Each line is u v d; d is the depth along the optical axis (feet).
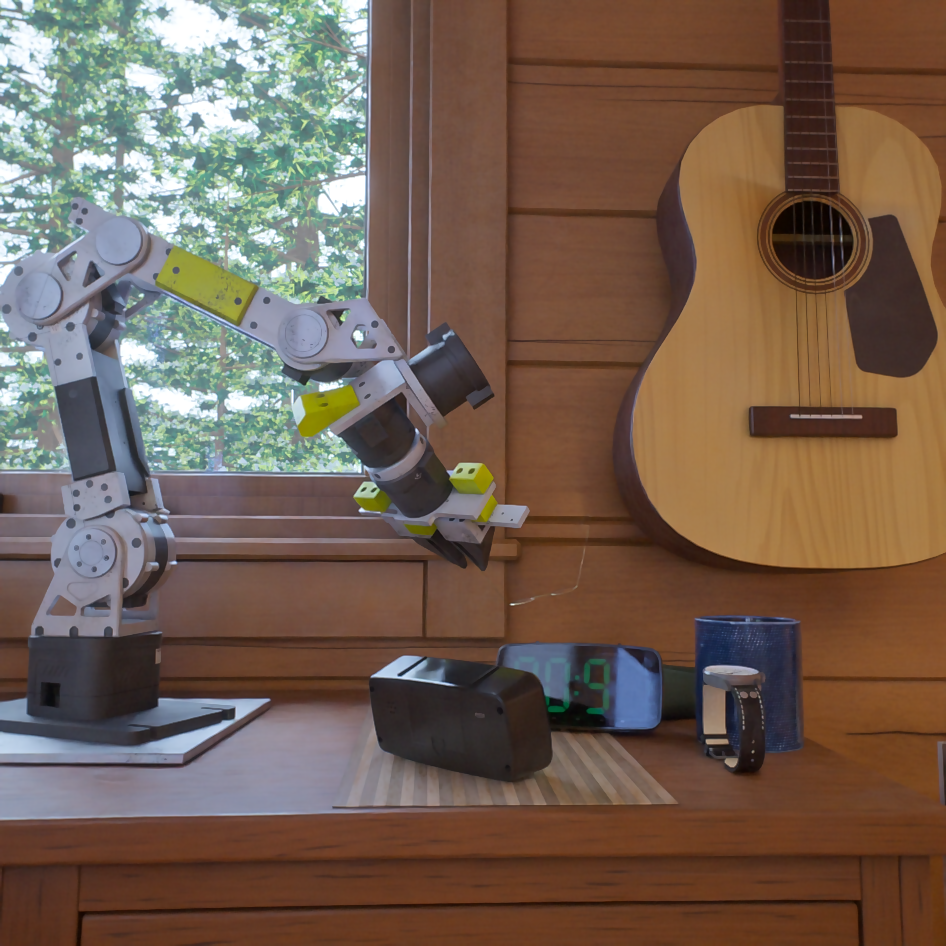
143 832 1.772
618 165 3.635
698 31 3.696
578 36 3.668
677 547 3.132
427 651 3.449
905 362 3.078
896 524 3.002
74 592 2.512
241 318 2.543
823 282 3.105
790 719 2.386
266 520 3.460
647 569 3.518
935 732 3.528
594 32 3.672
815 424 3.005
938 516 3.013
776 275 3.101
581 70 3.658
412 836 1.798
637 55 3.674
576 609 3.491
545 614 3.484
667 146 3.652
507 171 3.552
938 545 2.999
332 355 2.489
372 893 1.844
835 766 2.226
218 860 1.778
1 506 3.616
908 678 3.546
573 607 3.491
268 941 1.825
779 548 2.972
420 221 3.581
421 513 2.691
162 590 3.358
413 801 1.865
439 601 3.402
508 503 3.508
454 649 3.455
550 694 2.616
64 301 2.579
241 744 2.430
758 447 3.016
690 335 3.057
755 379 3.047
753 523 2.980
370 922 1.838
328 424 2.485
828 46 3.203
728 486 2.993
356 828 1.793
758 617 2.635
